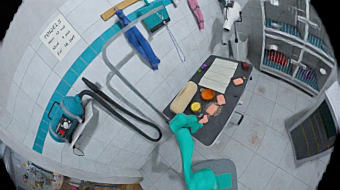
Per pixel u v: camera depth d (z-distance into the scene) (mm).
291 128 618
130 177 1130
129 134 1053
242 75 860
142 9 566
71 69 505
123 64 748
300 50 475
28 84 278
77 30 422
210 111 812
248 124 1093
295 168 383
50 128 382
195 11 855
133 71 825
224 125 718
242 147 988
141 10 567
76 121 502
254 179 684
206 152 1183
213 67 1090
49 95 435
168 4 718
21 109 248
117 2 487
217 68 1057
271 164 655
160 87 1075
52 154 452
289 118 753
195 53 1202
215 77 1003
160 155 1441
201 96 967
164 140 1517
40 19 178
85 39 489
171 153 1389
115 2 479
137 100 962
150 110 1112
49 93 432
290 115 758
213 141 694
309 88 545
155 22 696
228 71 964
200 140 746
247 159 873
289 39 517
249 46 1606
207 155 1155
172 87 1184
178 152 1354
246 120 1135
